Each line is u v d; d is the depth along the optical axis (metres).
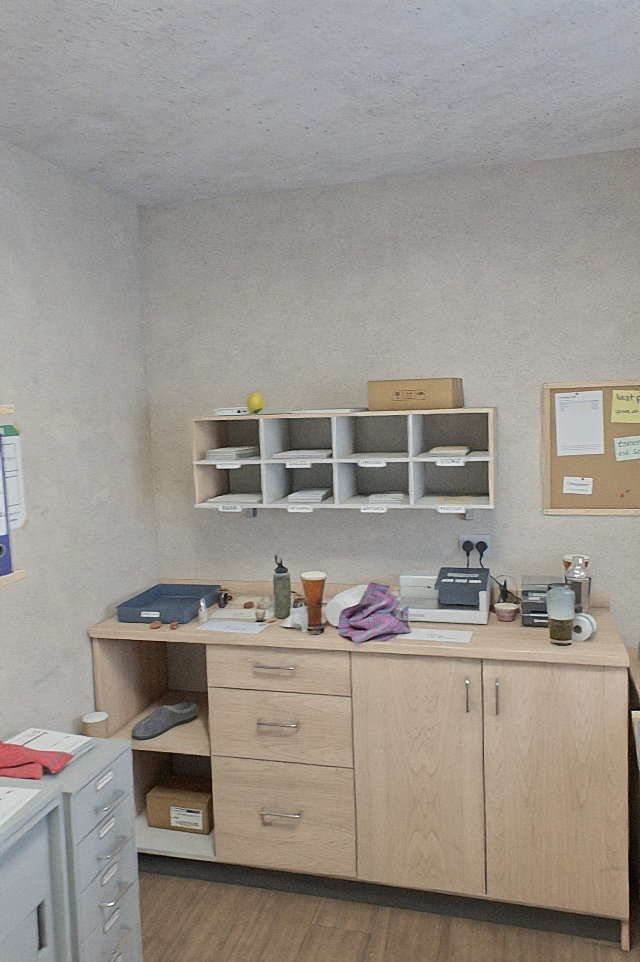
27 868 1.725
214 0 1.470
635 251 2.467
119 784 2.035
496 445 2.575
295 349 2.798
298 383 2.809
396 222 2.653
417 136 2.245
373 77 1.832
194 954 2.265
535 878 2.255
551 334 2.560
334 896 2.485
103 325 2.663
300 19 1.550
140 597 2.764
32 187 2.297
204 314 2.875
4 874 1.652
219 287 2.848
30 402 2.275
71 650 2.471
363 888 2.455
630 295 2.485
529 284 2.561
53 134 2.142
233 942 2.308
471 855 2.299
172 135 2.171
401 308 2.681
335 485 2.490
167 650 3.045
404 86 1.890
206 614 2.580
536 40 1.681
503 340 2.603
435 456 2.418
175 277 2.889
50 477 2.366
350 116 2.071
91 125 2.082
